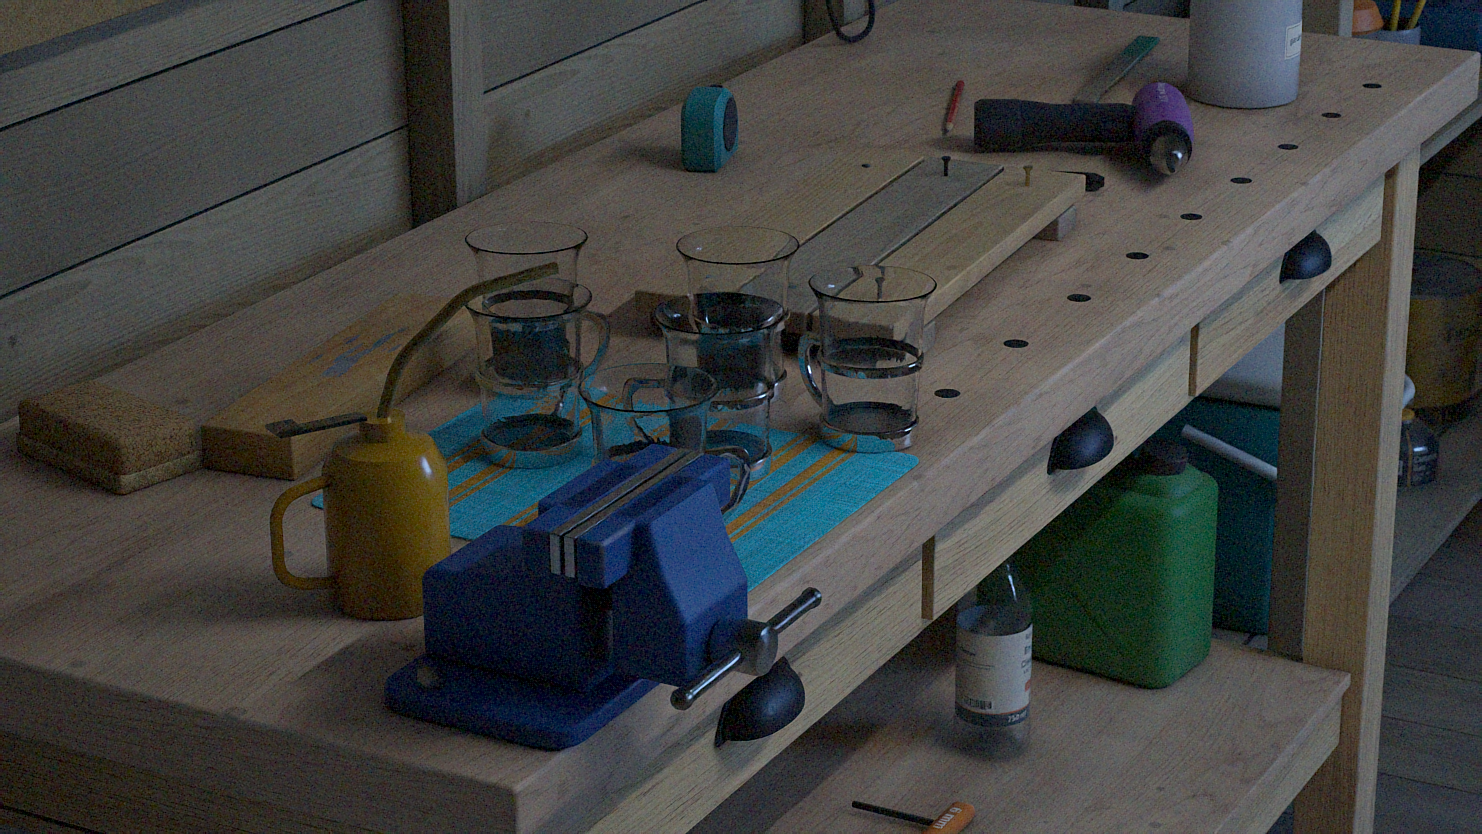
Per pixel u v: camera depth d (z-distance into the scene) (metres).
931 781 3.123
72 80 2.317
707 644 1.756
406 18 2.677
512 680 1.795
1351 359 3.237
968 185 2.619
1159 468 3.262
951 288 2.384
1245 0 2.941
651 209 2.693
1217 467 3.725
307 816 1.863
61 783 1.955
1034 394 2.269
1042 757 3.169
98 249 2.374
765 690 2.047
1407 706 3.829
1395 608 4.097
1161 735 3.213
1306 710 3.264
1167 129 2.750
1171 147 2.723
